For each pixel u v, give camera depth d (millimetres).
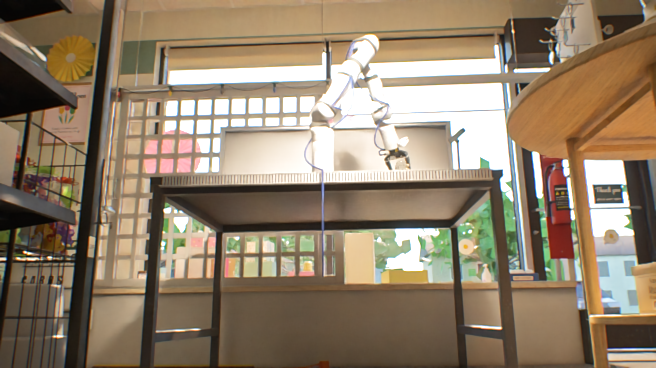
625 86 1108
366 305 3014
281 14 4520
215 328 2813
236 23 4522
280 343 2989
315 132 2134
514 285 2977
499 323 2949
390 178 2021
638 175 4147
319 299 3038
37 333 1932
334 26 4462
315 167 2079
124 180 3317
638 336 3863
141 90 3418
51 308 2000
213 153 3299
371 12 4475
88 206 1307
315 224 2987
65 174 4264
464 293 3001
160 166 3327
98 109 1372
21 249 1452
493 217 2012
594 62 1002
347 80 2226
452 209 2639
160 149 3319
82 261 1273
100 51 1415
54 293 2025
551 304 2959
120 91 3397
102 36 1427
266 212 2663
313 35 4452
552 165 3054
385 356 2939
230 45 4585
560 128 1353
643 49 953
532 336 2922
